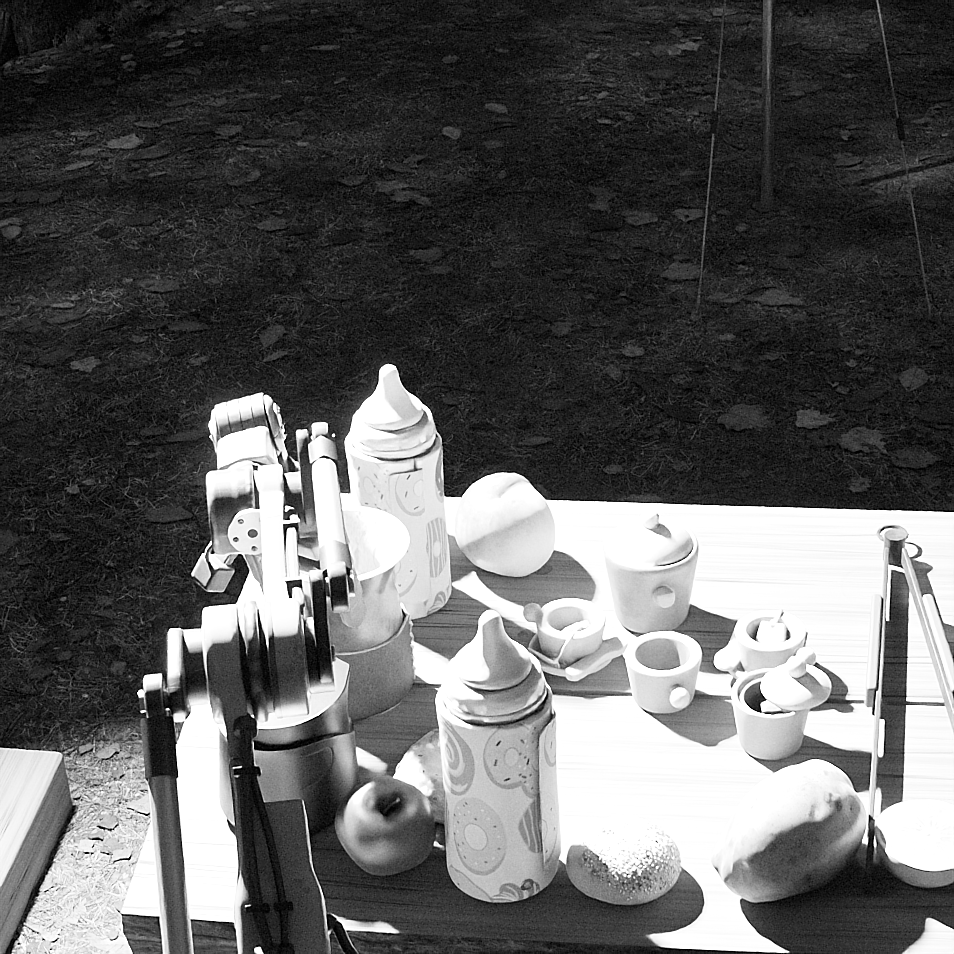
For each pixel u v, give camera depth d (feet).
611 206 14.063
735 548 5.691
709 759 4.914
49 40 17.599
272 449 4.410
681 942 4.385
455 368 12.166
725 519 5.820
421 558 5.363
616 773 4.888
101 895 8.387
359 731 5.073
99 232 14.123
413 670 5.223
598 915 4.472
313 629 3.593
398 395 5.231
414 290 13.084
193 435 11.628
